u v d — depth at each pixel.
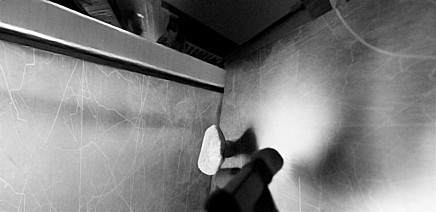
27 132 0.128
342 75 0.089
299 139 0.111
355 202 0.078
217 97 0.263
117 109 0.168
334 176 0.088
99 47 0.152
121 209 0.186
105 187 0.172
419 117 0.061
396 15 0.070
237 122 0.200
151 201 0.210
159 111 0.200
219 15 0.976
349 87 0.085
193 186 0.256
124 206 0.188
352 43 0.086
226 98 0.240
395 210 0.065
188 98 0.225
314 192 0.097
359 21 0.084
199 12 0.973
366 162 0.075
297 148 0.112
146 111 0.189
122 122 0.173
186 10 0.970
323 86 0.099
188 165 0.243
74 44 0.141
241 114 0.192
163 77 0.214
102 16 1.935
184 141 0.232
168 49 0.198
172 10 1.187
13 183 0.127
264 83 0.155
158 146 0.206
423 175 0.059
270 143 0.139
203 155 0.183
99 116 0.159
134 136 0.184
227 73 0.246
